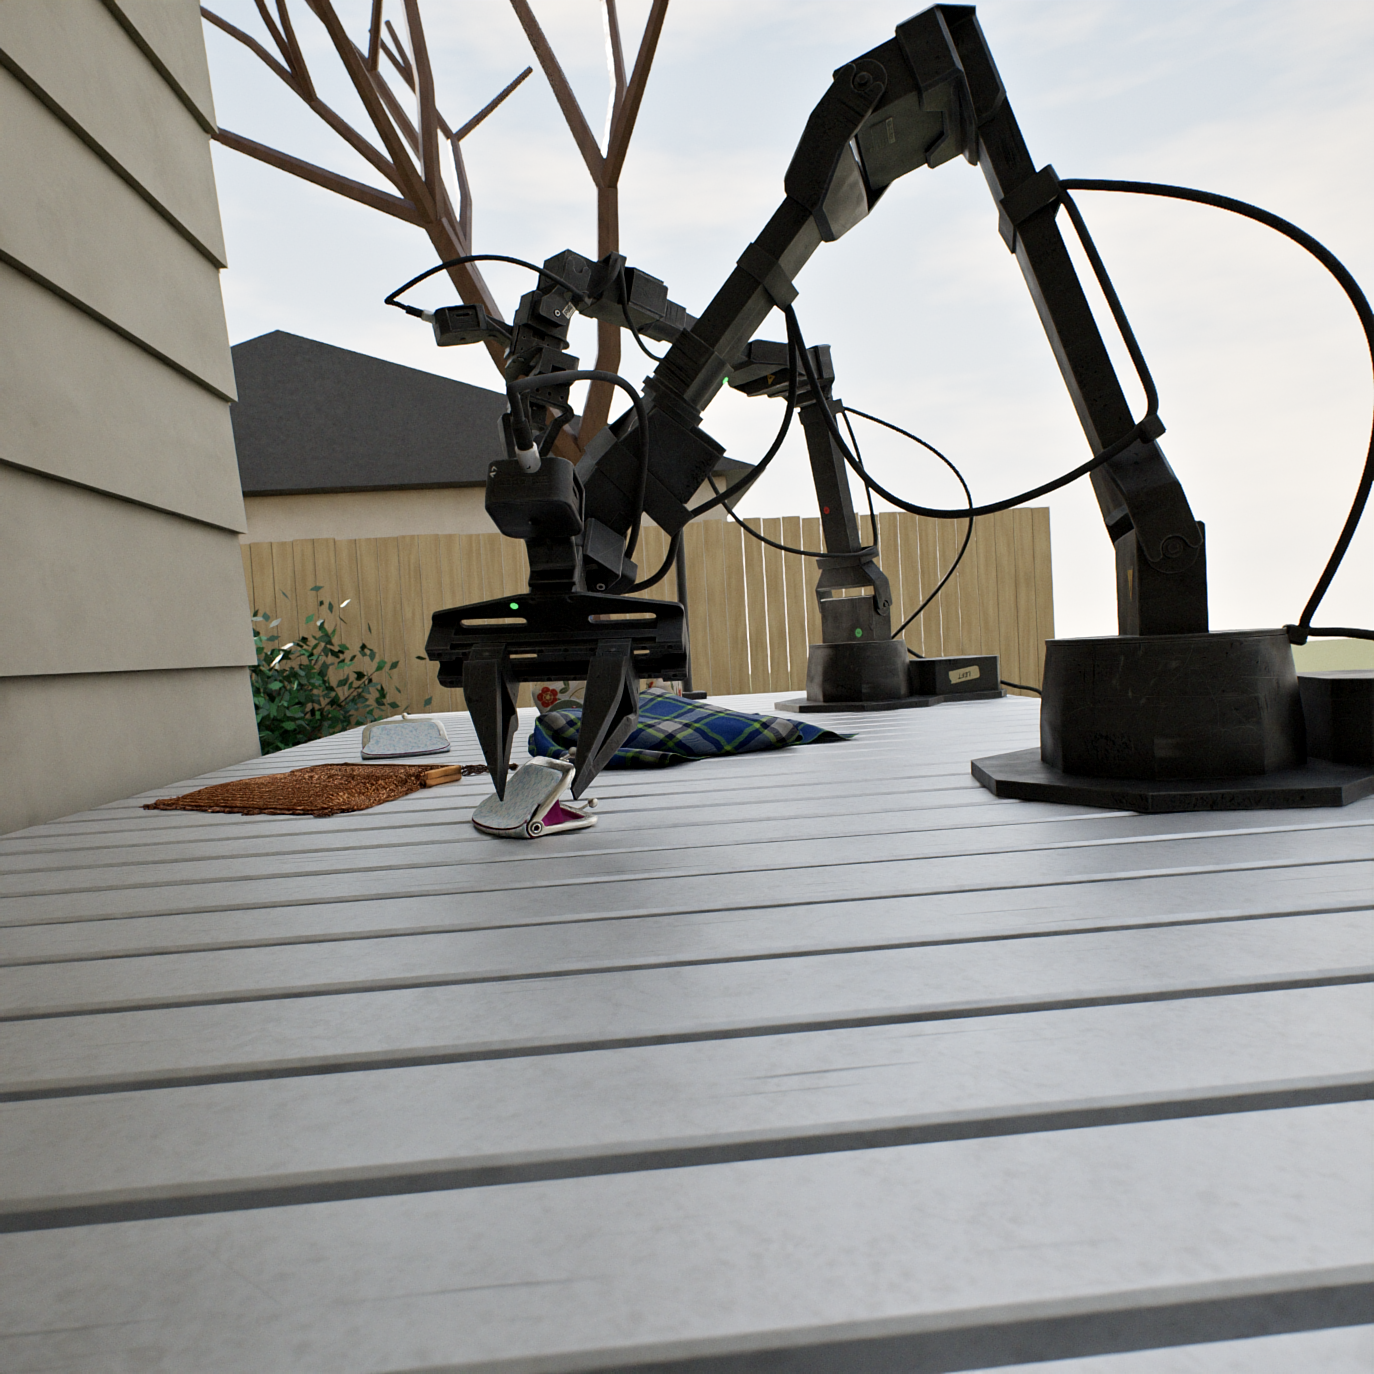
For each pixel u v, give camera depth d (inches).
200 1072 8.82
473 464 390.70
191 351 38.90
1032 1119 7.25
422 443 388.88
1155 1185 6.15
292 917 13.92
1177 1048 8.08
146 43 36.49
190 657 37.08
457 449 390.01
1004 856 15.18
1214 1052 7.97
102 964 12.16
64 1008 10.72
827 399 46.58
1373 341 17.42
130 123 35.05
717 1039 9.16
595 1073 8.23
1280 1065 7.68
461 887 15.17
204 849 19.64
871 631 47.41
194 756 37.26
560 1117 7.49
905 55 20.74
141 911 14.80
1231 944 10.55
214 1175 6.92
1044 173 20.75
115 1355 5.14
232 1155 7.19
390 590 270.00
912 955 10.78
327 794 24.37
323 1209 6.41
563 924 12.78
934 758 27.27
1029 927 11.58
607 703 20.36
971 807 19.49
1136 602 20.29
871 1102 7.45
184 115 40.36
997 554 282.91
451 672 22.76
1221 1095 7.37
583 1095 7.84
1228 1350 4.74
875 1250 5.66
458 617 22.39
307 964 11.69
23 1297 5.67
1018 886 13.66
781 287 23.66
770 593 278.19
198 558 39.00
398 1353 5.04
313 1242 6.05
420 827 20.78
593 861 16.48
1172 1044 8.16
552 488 19.72
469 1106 7.76
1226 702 19.13
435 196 173.46
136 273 34.89
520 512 20.24
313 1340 5.17
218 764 39.31
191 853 19.28
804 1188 6.34
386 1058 8.93
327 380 385.22
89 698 30.51
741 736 30.82
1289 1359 4.66
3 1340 5.31
